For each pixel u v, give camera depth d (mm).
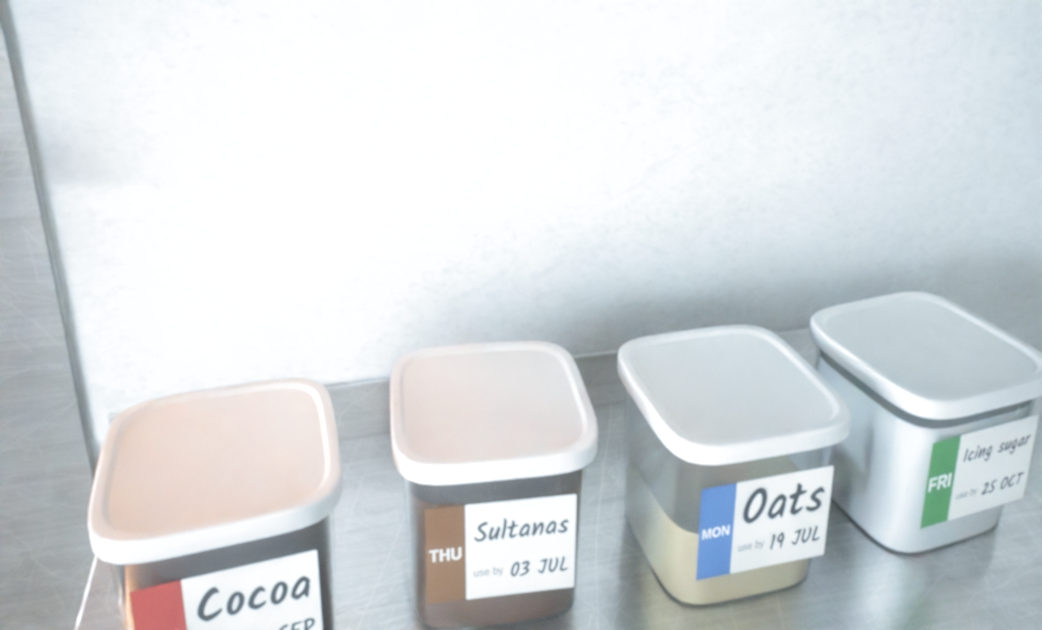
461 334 589
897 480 496
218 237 525
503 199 563
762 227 621
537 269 587
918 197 646
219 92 498
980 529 525
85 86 481
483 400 457
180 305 534
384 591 475
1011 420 498
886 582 492
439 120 535
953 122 632
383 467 564
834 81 596
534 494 430
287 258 540
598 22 540
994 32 615
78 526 562
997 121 641
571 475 444
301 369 568
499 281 583
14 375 520
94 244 510
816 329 530
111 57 479
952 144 638
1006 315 707
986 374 493
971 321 545
